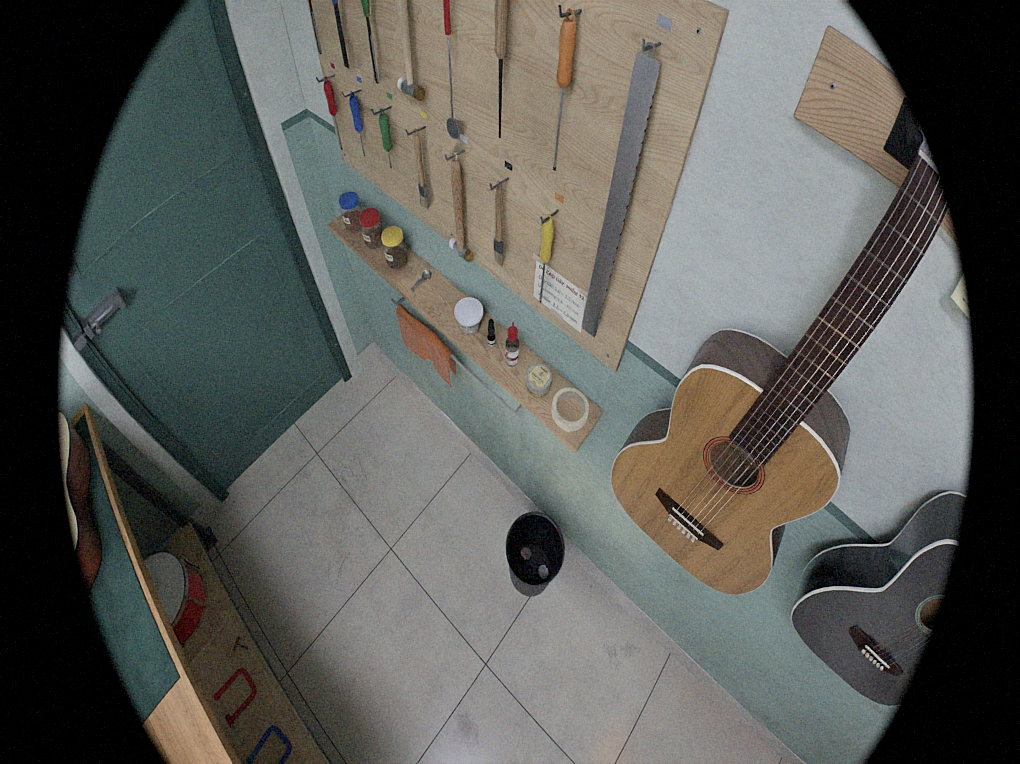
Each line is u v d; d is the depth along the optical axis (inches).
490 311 48.34
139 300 47.46
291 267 65.42
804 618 28.75
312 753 50.12
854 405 23.88
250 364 67.23
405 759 56.92
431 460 80.36
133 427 51.98
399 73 35.92
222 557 69.00
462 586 69.51
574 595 69.60
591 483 53.53
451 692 61.74
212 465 69.41
